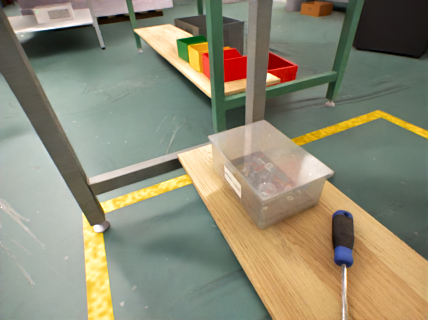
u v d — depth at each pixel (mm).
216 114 951
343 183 800
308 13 3102
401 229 655
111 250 660
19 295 581
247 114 723
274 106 1246
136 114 1268
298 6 3326
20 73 431
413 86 1331
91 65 1981
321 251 421
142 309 541
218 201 523
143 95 1452
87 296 569
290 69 1282
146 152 1001
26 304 564
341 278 384
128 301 555
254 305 533
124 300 558
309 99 1284
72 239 694
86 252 659
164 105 1330
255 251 428
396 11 1622
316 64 1691
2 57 409
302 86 1059
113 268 619
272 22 2899
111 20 3500
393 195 748
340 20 2764
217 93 901
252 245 438
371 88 1342
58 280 604
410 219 678
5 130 1217
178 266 613
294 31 2482
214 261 617
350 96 1282
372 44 1800
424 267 389
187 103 1333
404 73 1477
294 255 418
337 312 348
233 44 1867
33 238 705
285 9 3475
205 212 741
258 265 408
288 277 390
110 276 604
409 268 389
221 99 922
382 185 782
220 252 635
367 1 1706
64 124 1229
